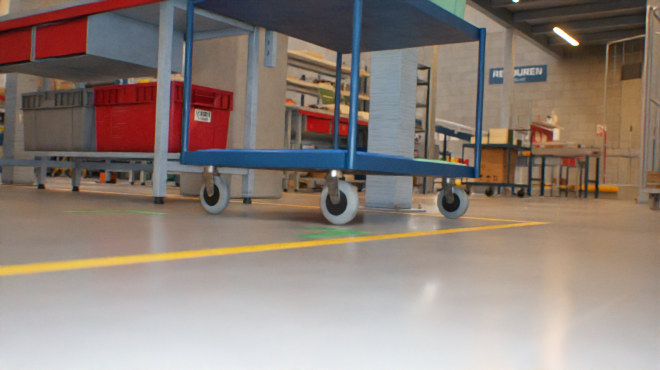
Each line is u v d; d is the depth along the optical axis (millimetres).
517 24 13167
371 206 2943
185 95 2129
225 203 2092
